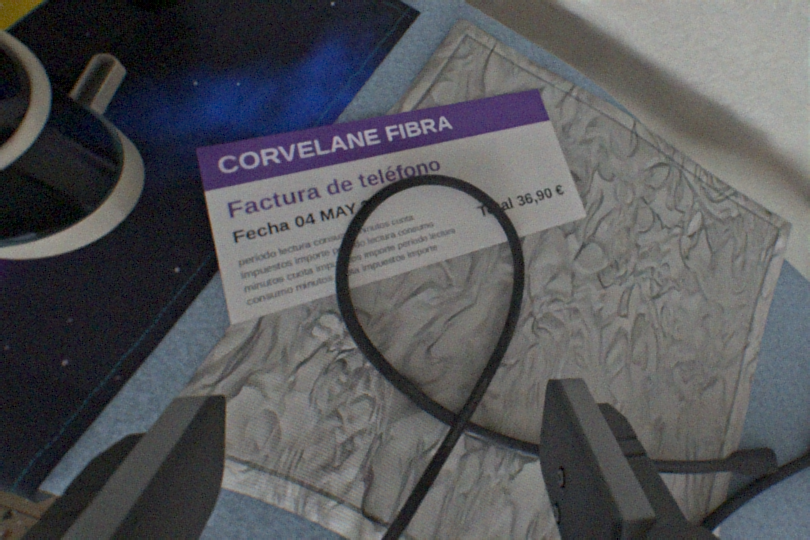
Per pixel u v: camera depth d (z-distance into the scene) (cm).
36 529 6.7
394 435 25.8
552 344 30.1
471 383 27.8
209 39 29.7
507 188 32.4
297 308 26.3
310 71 31.0
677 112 47.0
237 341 25.0
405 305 28.1
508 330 28.8
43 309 23.1
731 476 30.9
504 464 27.0
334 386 25.6
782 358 35.0
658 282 33.8
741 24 36.2
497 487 26.5
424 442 26.1
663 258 34.6
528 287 30.8
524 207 32.4
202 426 8.2
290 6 32.1
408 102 32.4
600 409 10.1
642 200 35.7
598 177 35.2
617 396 30.3
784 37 35.6
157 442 7.6
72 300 23.5
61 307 23.3
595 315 31.6
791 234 56.3
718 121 45.7
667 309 33.4
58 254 24.0
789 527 31.0
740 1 34.7
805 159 45.2
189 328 24.6
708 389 32.3
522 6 43.8
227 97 28.9
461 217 30.8
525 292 30.6
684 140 50.1
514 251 30.5
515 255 30.5
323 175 28.9
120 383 23.1
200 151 27.2
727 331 34.2
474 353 28.4
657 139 38.0
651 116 49.1
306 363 25.6
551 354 29.8
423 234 29.7
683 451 30.4
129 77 27.6
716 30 37.5
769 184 50.4
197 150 27.2
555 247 32.3
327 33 32.2
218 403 8.8
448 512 25.4
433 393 27.0
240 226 26.6
